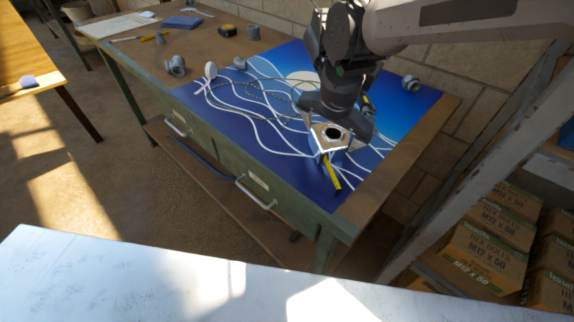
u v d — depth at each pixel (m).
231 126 0.616
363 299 0.317
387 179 0.505
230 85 0.753
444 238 0.641
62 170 1.578
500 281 0.525
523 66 0.654
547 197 0.779
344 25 0.237
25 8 3.907
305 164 0.529
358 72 0.290
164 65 0.848
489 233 0.602
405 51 0.845
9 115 1.981
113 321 0.297
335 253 1.021
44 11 3.897
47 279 0.329
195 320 0.299
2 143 1.749
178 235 1.279
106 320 0.298
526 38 0.119
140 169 1.591
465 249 0.557
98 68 2.551
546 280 0.511
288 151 0.556
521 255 0.548
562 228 0.595
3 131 1.841
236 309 0.308
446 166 0.968
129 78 2.409
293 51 0.931
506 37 0.126
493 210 0.629
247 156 0.547
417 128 0.622
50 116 1.975
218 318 0.301
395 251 1.031
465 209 0.419
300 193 0.478
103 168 1.594
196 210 1.384
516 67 0.666
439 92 0.738
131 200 1.425
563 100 0.263
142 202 1.417
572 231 0.589
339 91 0.314
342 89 0.311
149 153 1.693
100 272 0.337
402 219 1.308
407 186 1.162
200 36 1.034
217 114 0.650
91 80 2.378
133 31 1.070
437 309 0.310
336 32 0.254
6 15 1.139
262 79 0.778
